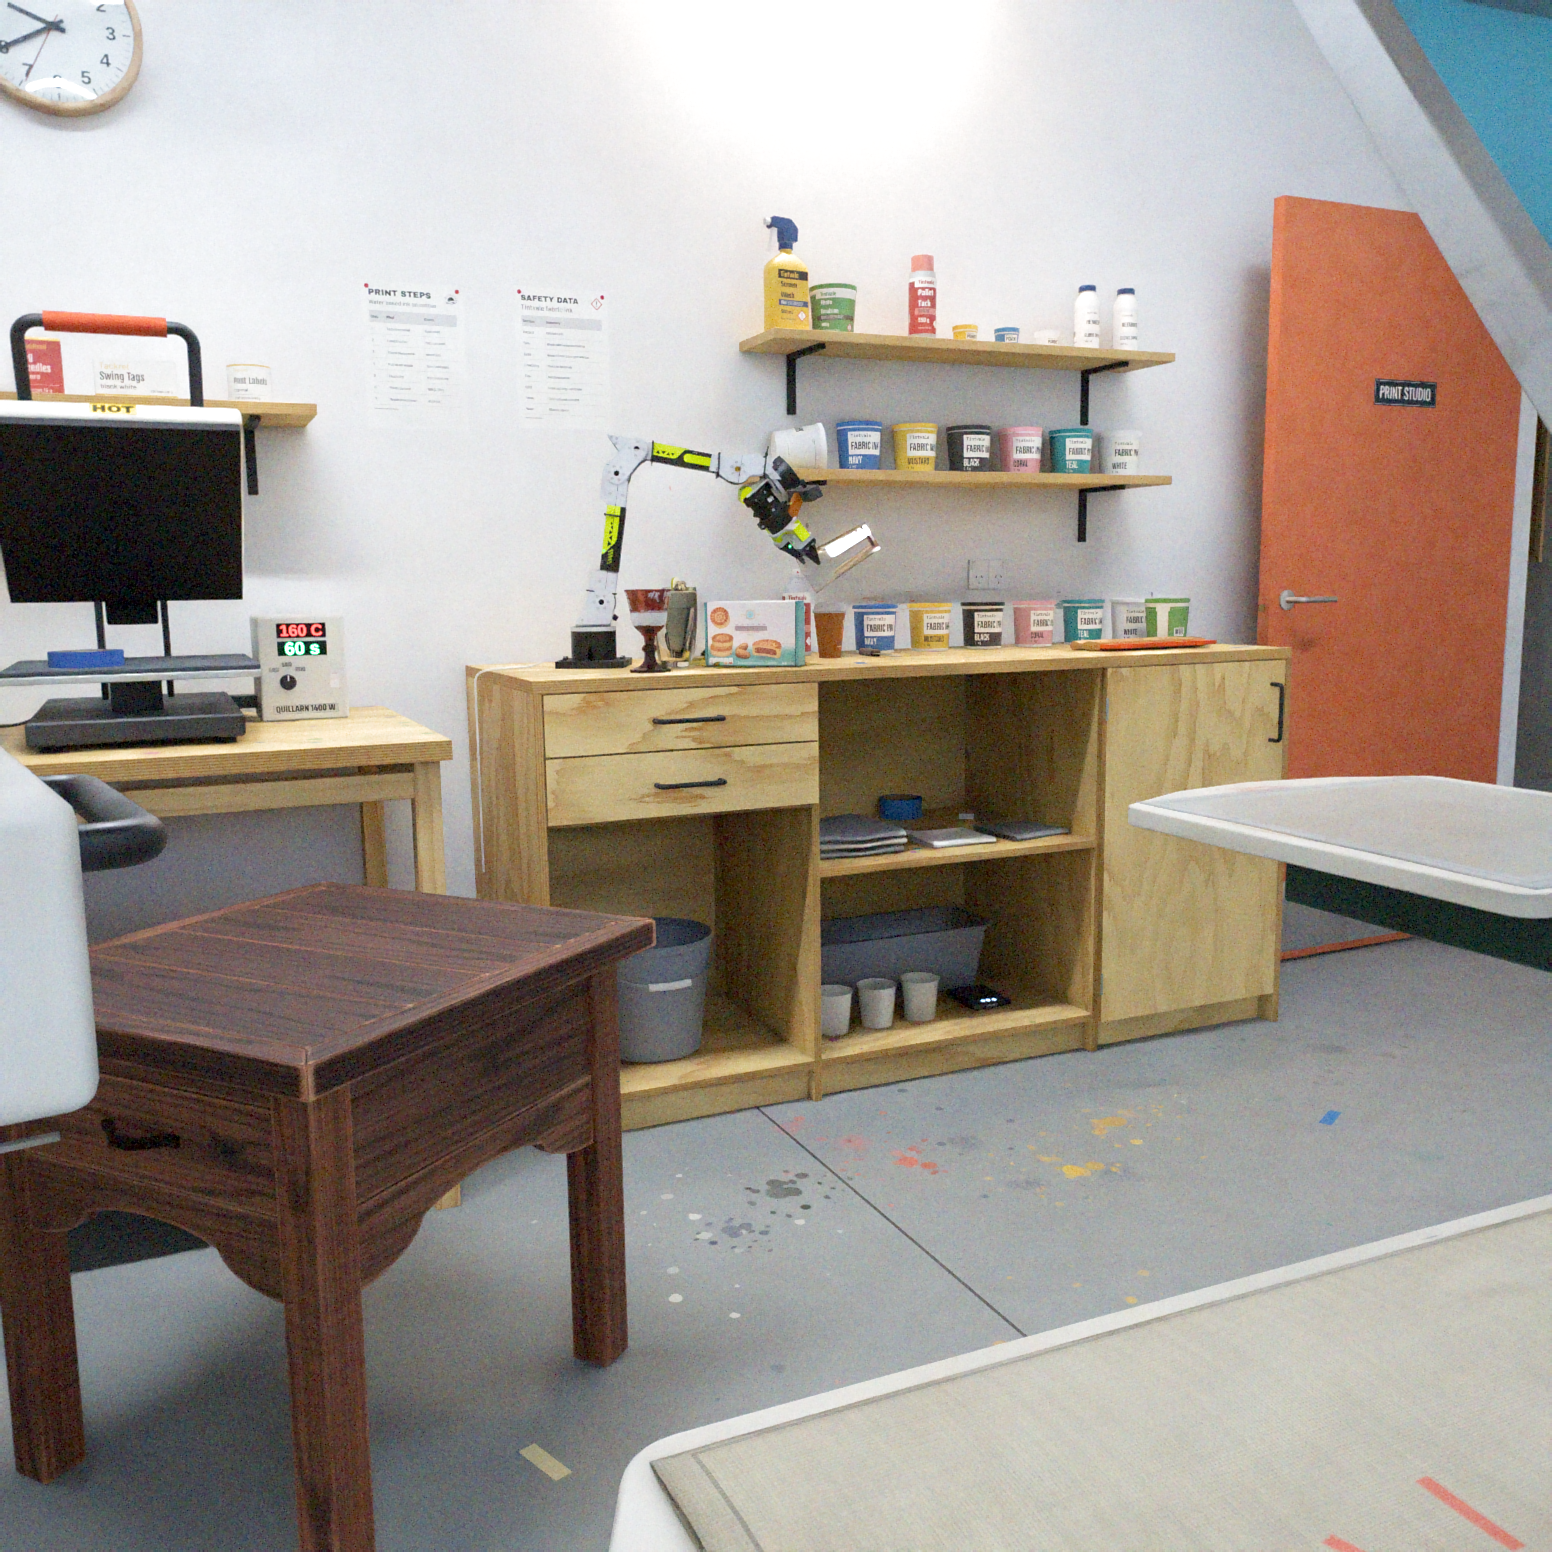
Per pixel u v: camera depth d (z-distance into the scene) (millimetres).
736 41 3121
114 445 2268
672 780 2639
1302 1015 3397
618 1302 1936
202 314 2752
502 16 2912
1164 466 3744
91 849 509
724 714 2665
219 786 2177
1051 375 3564
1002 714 3389
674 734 2629
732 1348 1962
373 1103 1492
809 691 2733
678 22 3062
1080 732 3108
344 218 2836
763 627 2785
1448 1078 2965
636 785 2610
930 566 3490
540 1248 2265
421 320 2919
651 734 2610
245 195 2757
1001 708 3391
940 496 3477
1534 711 5487
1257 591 3928
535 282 3006
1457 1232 456
